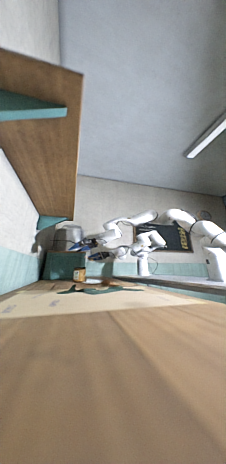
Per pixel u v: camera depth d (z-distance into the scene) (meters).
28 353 0.164
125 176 2.314
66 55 0.998
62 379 0.126
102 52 0.984
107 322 0.258
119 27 0.882
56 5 0.774
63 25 0.875
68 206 0.820
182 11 0.828
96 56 1.003
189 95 1.230
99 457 0.074
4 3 0.361
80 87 0.281
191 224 0.881
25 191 0.659
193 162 2.010
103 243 0.849
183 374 0.131
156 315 0.295
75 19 0.854
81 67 1.058
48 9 0.665
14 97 0.283
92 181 2.287
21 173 0.534
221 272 0.767
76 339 0.196
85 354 0.162
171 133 1.577
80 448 0.077
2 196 0.465
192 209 2.629
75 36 0.916
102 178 2.361
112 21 0.861
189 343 0.185
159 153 1.851
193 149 1.699
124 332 0.222
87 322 0.258
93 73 1.090
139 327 0.235
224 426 0.088
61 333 0.214
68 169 0.513
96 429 0.087
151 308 0.346
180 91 1.202
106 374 0.131
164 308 0.346
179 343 0.185
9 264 0.579
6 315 0.295
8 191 0.500
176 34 0.909
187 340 0.193
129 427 0.088
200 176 2.317
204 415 0.094
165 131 1.553
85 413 0.096
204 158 1.937
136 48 0.967
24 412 0.097
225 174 2.268
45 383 0.121
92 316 0.290
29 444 0.079
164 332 0.217
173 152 1.835
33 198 0.725
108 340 0.193
